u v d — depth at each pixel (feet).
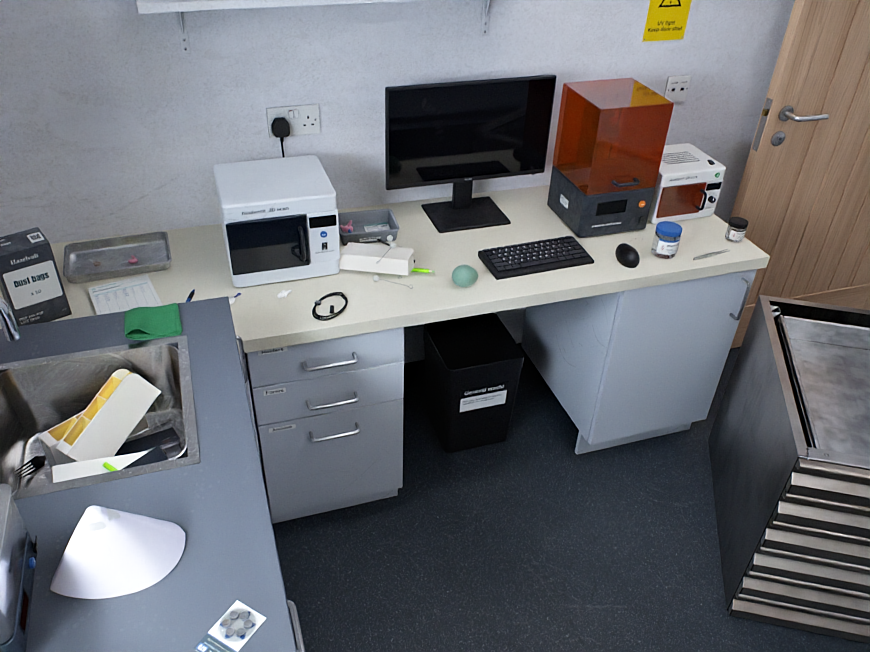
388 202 7.634
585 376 7.768
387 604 6.697
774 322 6.965
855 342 7.123
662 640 6.489
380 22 6.562
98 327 4.999
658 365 7.518
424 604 6.708
